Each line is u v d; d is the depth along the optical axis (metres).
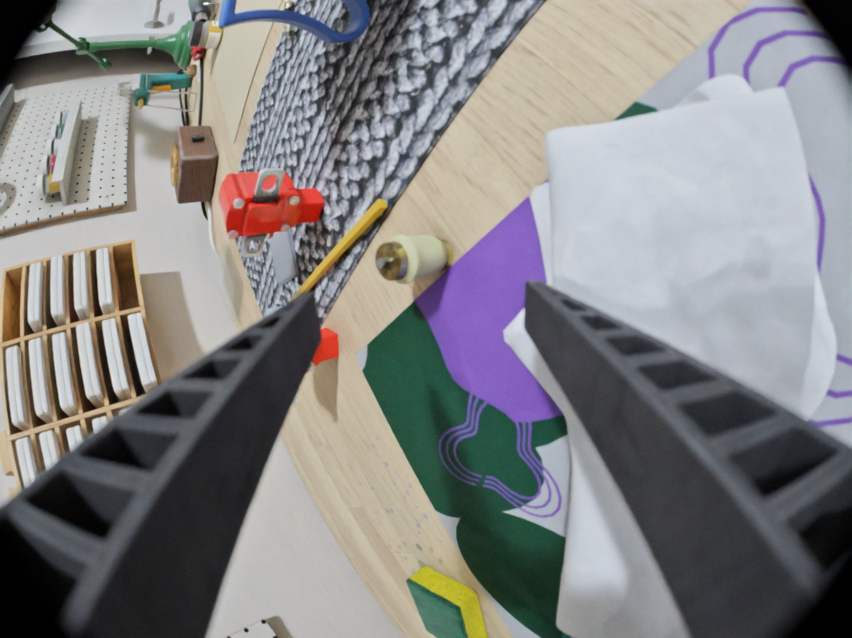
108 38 0.478
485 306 0.159
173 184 0.418
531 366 0.144
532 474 0.159
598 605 0.082
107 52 0.622
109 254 0.361
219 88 0.391
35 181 0.357
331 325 0.264
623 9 0.084
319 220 0.244
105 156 0.475
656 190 0.076
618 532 0.094
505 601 0.193
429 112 0.155
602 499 0.103
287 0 0.231
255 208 0.189
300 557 0.381
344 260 0.231
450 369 0.183
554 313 0.077
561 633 0.162
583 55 0.101
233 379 0.051
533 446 0.155
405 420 0.222
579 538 0.101
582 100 0.107
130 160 0.532
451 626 0.210
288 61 0.241
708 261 0.069
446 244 0.164
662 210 0.075
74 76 0.515
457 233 0.162
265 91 0.280
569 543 0.104
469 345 0.171
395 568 0.299
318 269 0.244
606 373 0.054
